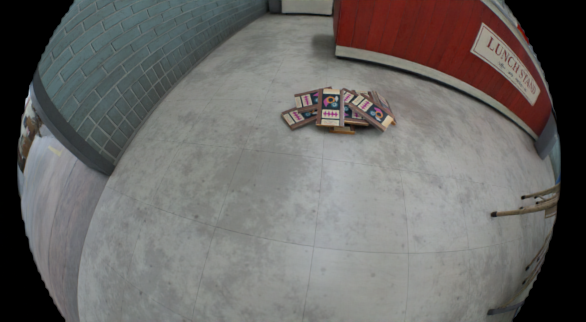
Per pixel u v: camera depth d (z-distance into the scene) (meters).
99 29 0.299
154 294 0.352
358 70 0.954
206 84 0.913
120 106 0.587
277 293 0.380
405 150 0.610
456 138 0.649
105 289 0.317
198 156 0.621
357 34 0.841
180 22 0.781
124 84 0.573
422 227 0.447
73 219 0.445
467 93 0.896
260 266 0.419
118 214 0.486
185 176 0.574
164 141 0.676
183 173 0.582
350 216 0.485
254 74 0.936
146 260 0.407
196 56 1.064
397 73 0.965
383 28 0.759
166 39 0.736
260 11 1.933
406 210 0.482
